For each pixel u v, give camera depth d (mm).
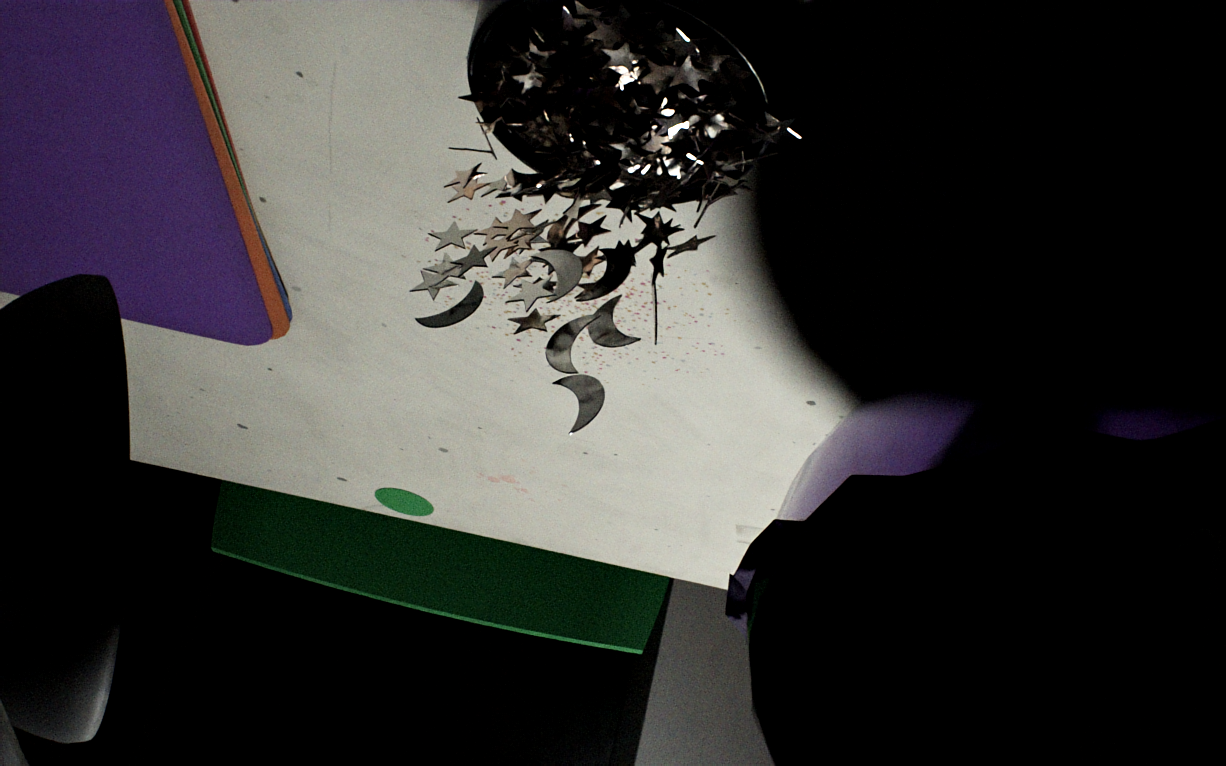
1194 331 269
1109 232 374
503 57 323
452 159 413
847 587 311
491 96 334
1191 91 323
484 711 930
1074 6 309
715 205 403
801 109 358
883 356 454
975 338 323
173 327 541
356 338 531
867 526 308
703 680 937
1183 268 298
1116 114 335
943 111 347
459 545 852
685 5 296
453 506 664
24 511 95
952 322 428
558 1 309
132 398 637
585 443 567
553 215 427
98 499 95
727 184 326
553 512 641
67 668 97
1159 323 276
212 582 1153
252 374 583
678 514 609
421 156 416
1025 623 267
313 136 420
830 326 446
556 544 677
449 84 383
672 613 905
